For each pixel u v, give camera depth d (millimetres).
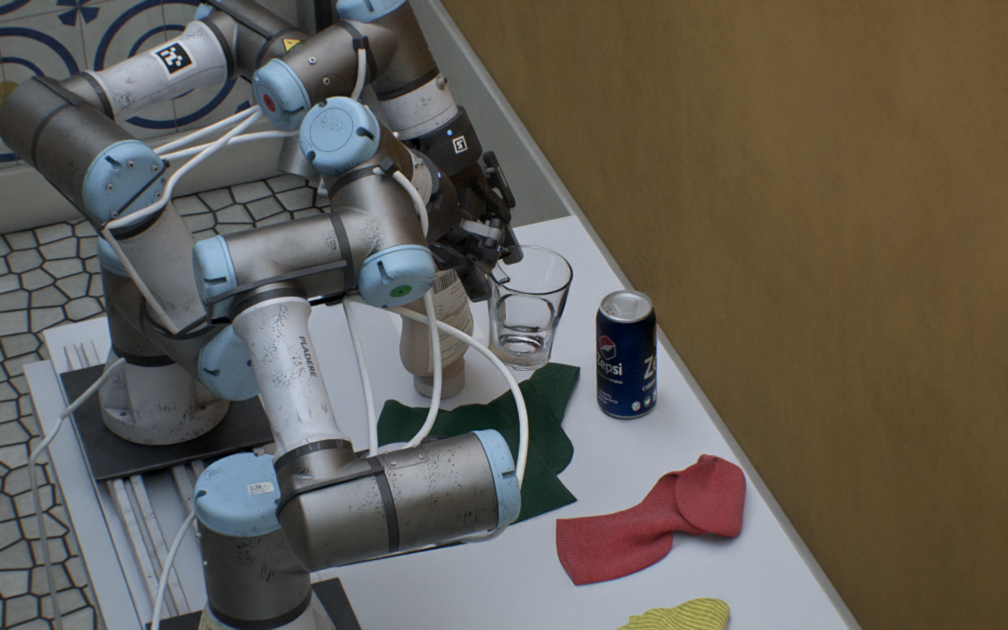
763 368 3032
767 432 3066
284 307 2059
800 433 2961
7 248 4566
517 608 2442
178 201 4661
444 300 2617
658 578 2467
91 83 2363
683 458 2607
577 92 3491
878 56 2527
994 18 2271
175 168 4635
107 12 4444
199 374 2441
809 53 2693
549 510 2549
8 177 4539
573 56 3473
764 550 2492
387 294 2103
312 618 2287
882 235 2614
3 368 4287
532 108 3713
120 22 4462
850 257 2707
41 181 4564
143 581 2476
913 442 2652
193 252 2090
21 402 4212
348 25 2396
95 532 2558
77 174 2271
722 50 2934
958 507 2577
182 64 2406
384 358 2760
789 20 2725
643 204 3326
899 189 2549
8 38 4412
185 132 4617
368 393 2109
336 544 1990
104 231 2275
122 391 2598
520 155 3769
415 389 2715
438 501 2004
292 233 2083
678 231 3218
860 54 2568
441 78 2428
